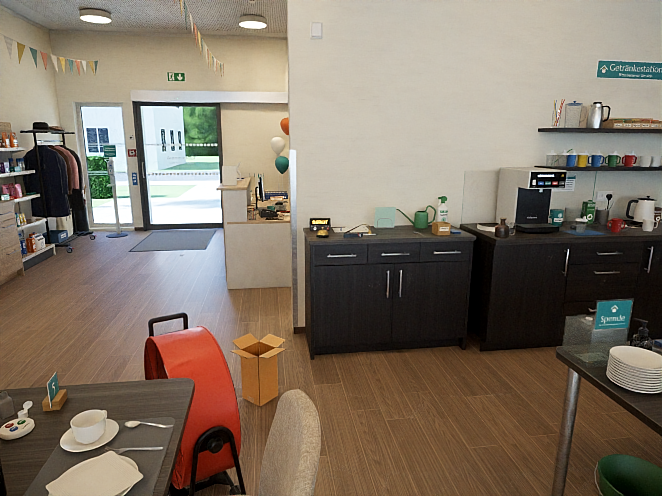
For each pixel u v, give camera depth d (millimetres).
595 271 3333
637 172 3876
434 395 2842
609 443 2386
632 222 3752
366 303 3263
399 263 3230
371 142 3487
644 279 3424
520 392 2878
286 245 4851
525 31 3464
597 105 3515
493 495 2033
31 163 6144
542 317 3368
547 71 3560
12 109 6043
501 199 3634
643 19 3577
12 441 1239
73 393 1479
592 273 3345
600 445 2371
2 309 4243
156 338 1911
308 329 3445
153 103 7535
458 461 2252
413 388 2922
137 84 7490
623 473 1927
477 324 3474
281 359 3304
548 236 3263
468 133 3581
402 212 3549
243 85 7734
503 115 3589
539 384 2973
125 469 1103
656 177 3913
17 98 6173
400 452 2317
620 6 3526
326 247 3124
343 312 3253
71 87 7357
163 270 5556
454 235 3282
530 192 3425
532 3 3423
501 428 2514
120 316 4094
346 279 3199
